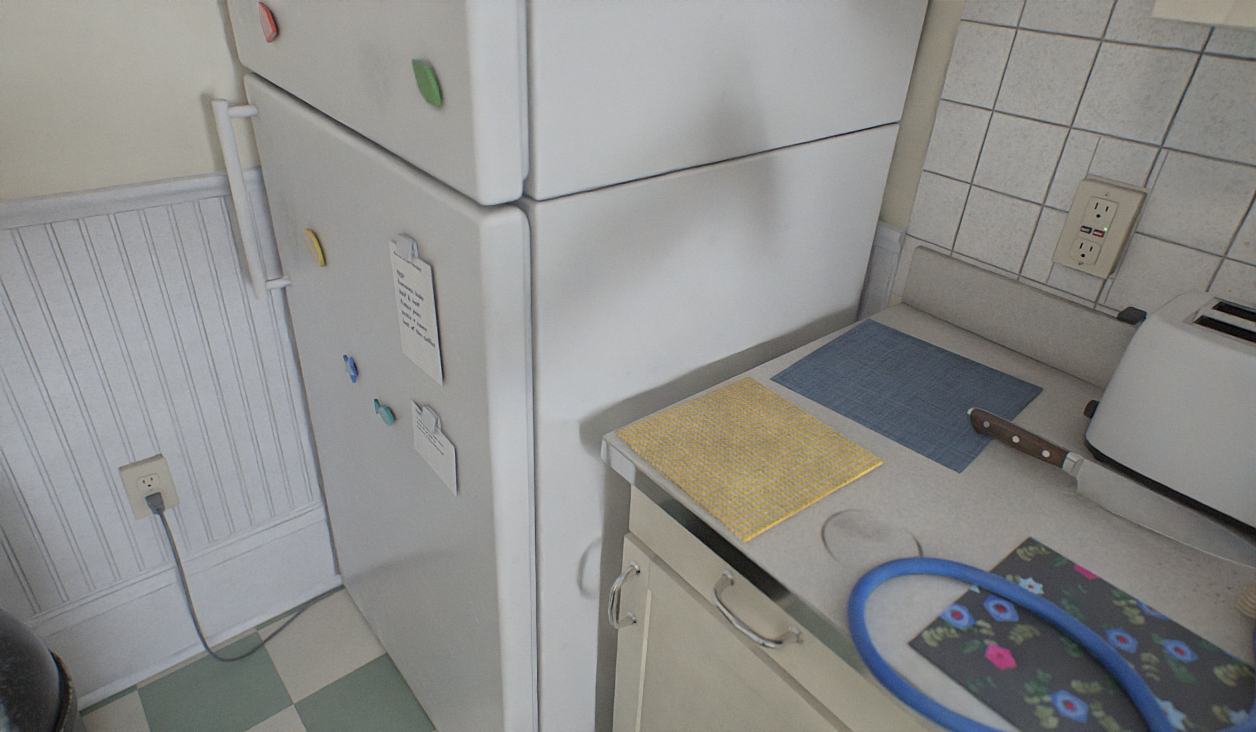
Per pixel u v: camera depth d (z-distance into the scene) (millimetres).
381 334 1109
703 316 1070
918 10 1089
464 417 961
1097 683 681
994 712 653
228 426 1562
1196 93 938
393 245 963
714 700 1025
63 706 943
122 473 1449
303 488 1736
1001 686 672
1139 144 995
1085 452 971
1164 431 881
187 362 1459
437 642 1350
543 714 1240
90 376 1364
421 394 1055
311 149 1106
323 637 1758
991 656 697
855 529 830
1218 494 860
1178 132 961
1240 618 758
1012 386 1093
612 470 1085
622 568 1097
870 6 1019
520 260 826
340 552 1749
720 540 822
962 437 982
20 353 1285
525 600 1082
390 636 1609
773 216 1076
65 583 1491
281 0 1021
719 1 851
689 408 999
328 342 1331
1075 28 1012
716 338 1111
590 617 1207
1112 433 928
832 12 976
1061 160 1068
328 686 1655
